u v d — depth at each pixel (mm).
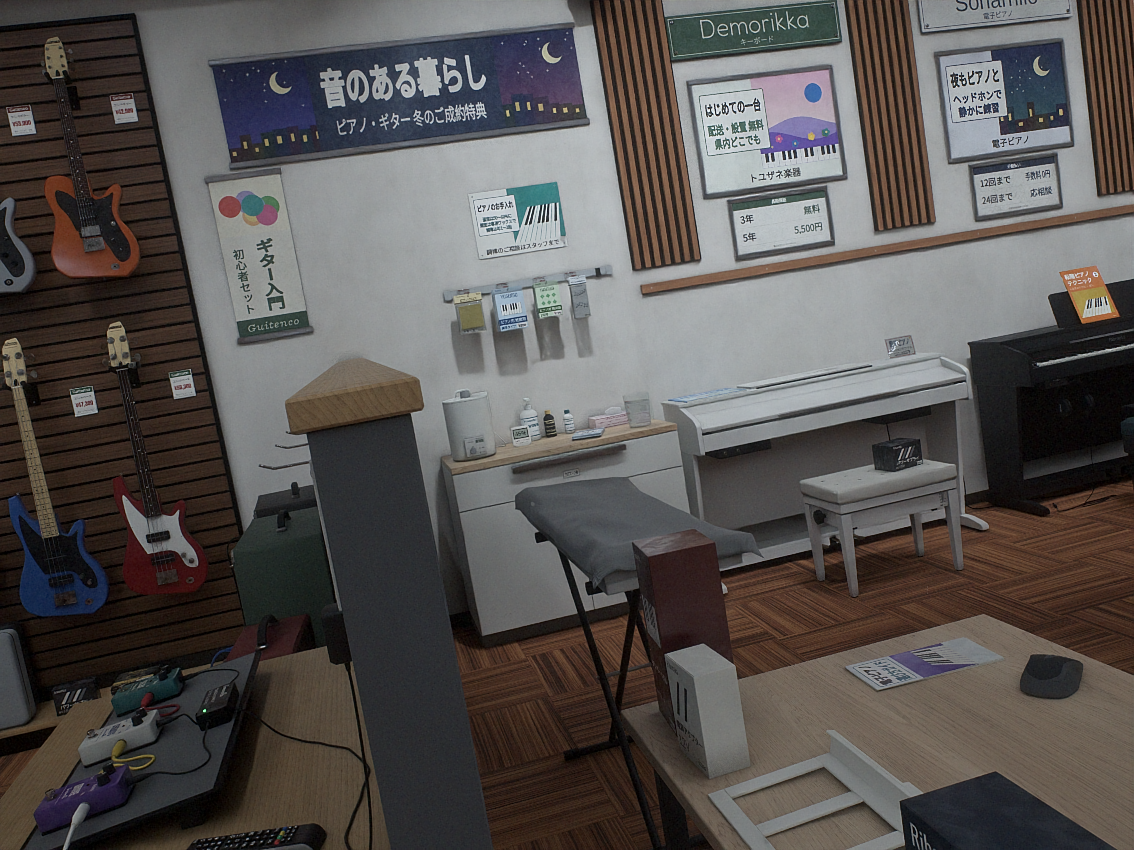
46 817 1268
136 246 3770
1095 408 4956
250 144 4016
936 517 4618
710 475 4492
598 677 2536
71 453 3935
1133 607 3276
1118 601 3350
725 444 4097
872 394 4235
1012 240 4893
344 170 4120
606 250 4410
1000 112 4818
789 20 4510
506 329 4183
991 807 672
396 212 4183
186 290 3990
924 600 3690
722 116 4485
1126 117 4971
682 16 4390
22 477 3910
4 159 3799
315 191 4099
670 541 1370
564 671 3594
